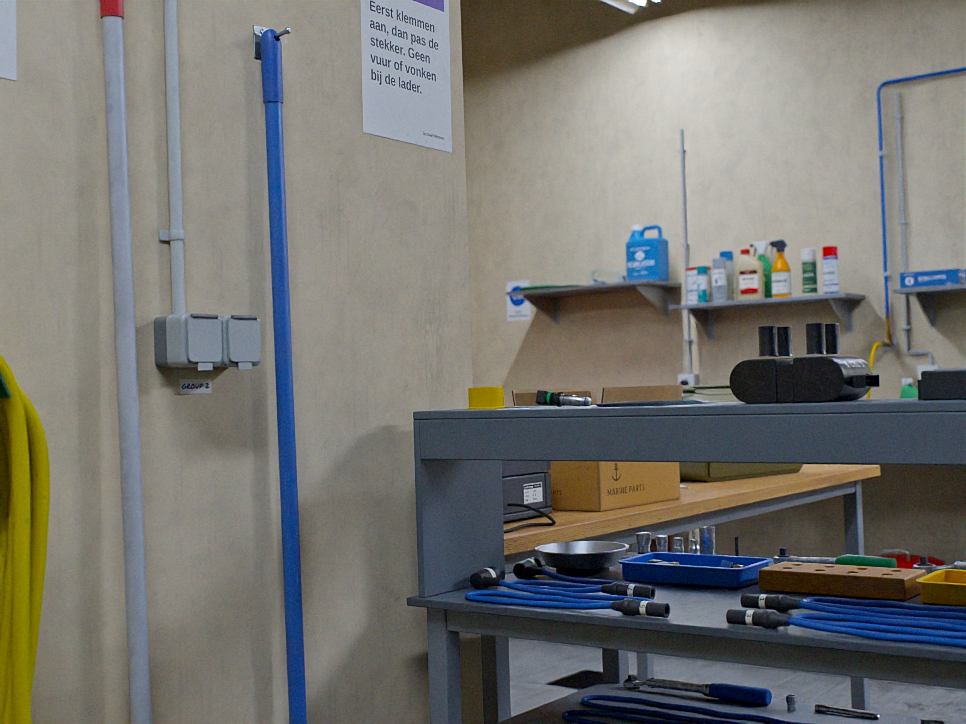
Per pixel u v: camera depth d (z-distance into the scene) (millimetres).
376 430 1861
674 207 6057
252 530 1660
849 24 5537
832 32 5583
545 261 6507
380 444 1867
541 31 6519
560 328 6452
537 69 6535
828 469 3412
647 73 6145
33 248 1416
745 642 1542
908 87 5382
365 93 1870
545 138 6505
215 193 1632
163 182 1566
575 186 6396
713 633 1541
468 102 6806
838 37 5567
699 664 5131
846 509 3500
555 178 6469
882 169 5419
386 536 1869
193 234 1600
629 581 1920
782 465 3277
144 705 1450
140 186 1538
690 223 6006
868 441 1435
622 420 1629
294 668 1659
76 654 1440
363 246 1854
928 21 5331
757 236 5800
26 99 1417
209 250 1620
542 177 6517
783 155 5723
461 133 2054
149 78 1555
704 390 3293
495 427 1752
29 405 1277
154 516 1535
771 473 3258
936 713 4275
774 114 5749
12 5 1407
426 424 1827
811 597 1683
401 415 1907
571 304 6412
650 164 6135
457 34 2056
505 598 1803
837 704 4435
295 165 1750
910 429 1406
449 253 2016
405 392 1917
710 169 5942
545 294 6258
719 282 5691
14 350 1392
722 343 5907
